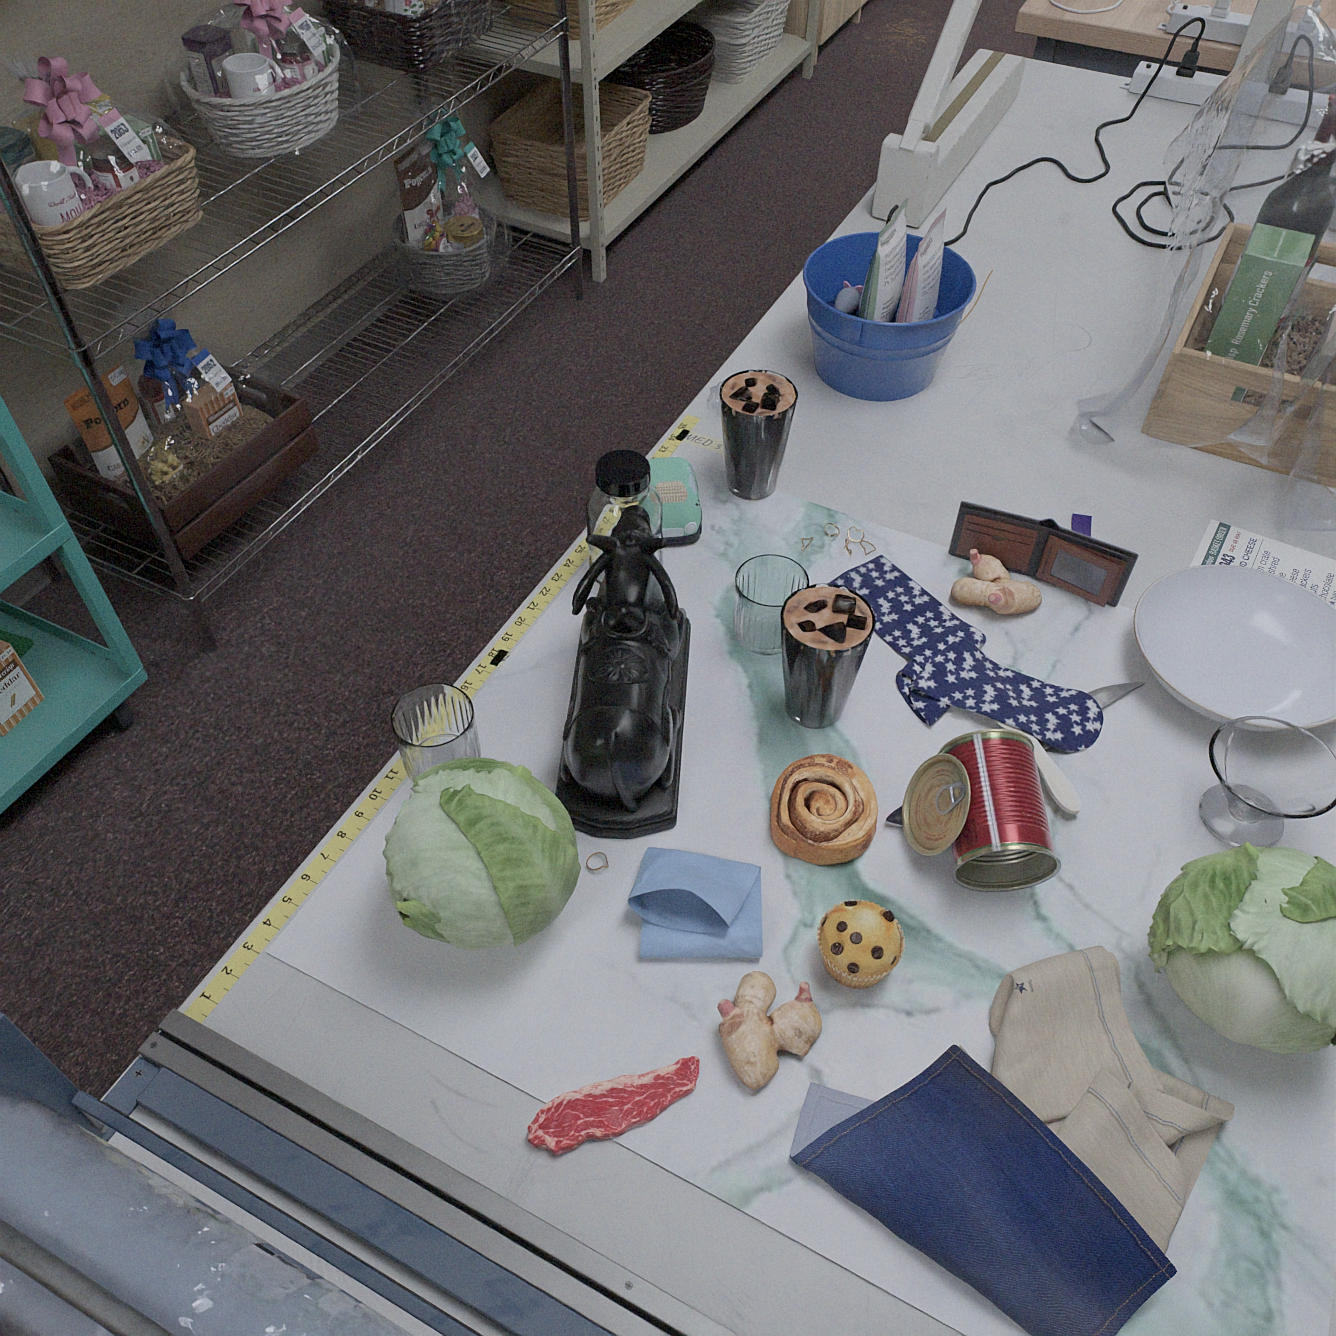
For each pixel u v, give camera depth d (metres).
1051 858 1.013
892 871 1.055
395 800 1.102
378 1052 0.947
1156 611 1.228
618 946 1.005
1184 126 1.998
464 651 2.431
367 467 2.811
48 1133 0.714
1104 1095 0.892
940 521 1.361
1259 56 2.074
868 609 1.085
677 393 3.009
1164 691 1.193
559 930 1.015
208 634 2.388
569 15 3.001
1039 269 1.712
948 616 1.256
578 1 2.804
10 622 2.301
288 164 2.753
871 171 3.767
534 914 0.918
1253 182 1.874
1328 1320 0.827
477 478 2.788
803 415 1.489
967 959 0.999
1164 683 1.143
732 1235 0.859
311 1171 0.875
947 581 1.294
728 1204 0.873
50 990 1.945
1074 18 2.287
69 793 2.197
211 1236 0.677
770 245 3.477
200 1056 0.941
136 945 1.997
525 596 2.536
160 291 2.553
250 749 2.265
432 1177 0.872
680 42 3.781
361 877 1.048
